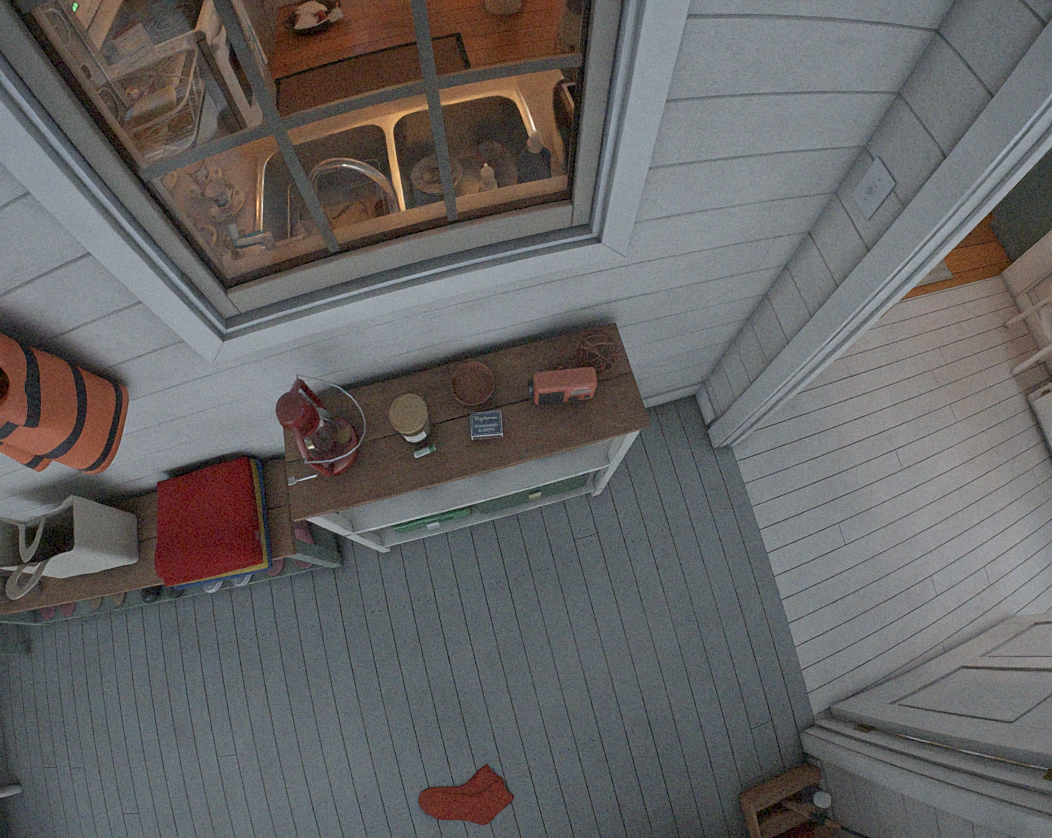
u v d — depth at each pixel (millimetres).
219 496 1321
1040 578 1773
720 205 979
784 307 1339
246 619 1730
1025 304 2228
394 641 1729
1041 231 2127
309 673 1676
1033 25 462
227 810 1477
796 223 1104
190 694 1618
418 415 1092
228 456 1391
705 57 642
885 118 811
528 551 1848
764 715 1642
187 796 1483
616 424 1189
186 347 893
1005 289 2318
